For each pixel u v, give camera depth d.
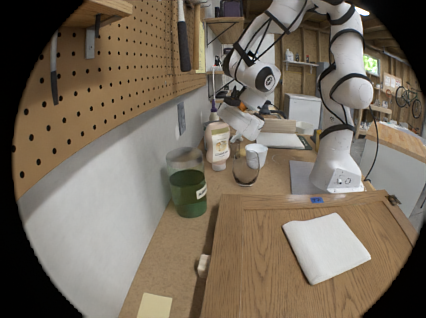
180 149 0.471
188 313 0.244
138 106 0.317
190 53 0.627
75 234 0.177
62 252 0.144
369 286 0.194
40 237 0.114
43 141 0.117
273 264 0.293
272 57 2.879
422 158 0.708
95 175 0.235
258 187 0.611
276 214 0.417
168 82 0.452
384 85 3.397
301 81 3.939
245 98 0.632
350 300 0.185
